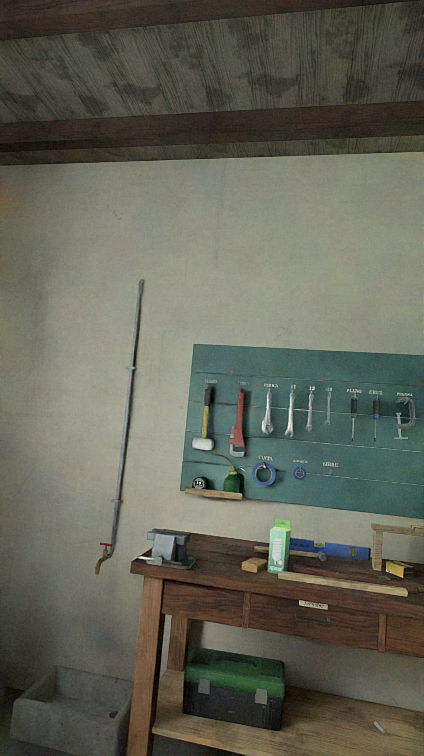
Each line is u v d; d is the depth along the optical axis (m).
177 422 2.541
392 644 1.675
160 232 2.700
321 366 2.405
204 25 1.813
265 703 1.880
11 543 2.644
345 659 2.235
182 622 2.298
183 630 2.292
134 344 2.620
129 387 2.594
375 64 1.925
